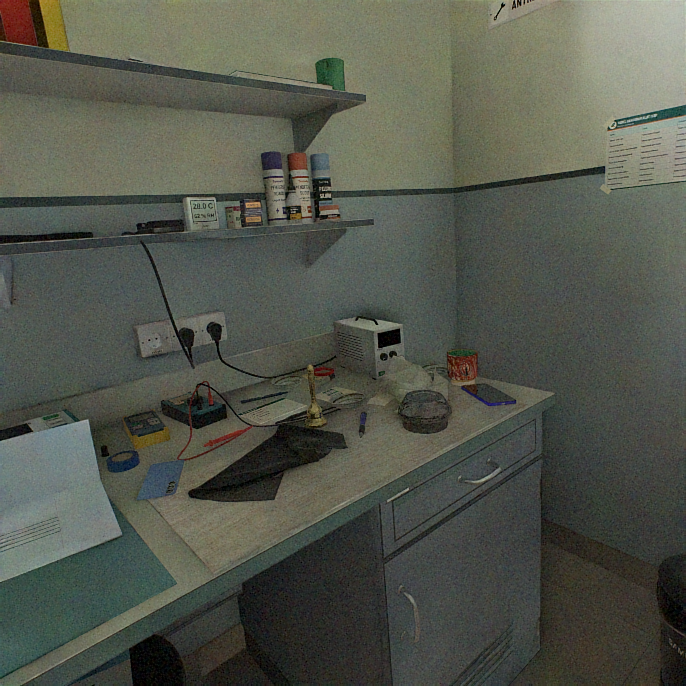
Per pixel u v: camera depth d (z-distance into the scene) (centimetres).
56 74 98.2
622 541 181.4
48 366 118.3
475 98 189.4
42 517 85.1
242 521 79.1
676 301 152.1
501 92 181.0
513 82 176.8
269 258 153.1
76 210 117.8
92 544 76.2
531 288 187.7
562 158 169.2
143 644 101.5
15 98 107.9
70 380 121.7
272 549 72.7
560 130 167.8
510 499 122.4
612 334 168.5
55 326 118.1
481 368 213.4
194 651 154.0
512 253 190.8
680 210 146.5
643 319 160.2
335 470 93.0
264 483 90.0
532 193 179.7
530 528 131.1
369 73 169.0
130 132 123.2
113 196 122.6
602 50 153.6
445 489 104.3
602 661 150.9
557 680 146.0
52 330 117.8
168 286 134.1
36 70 95.4
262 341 155.3
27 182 111.1
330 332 169.5
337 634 113.3
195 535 76.5
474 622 118.7
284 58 147.7
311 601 120.0
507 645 130.9
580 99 161.1
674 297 152.3
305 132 150.0
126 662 96.9
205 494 87.9
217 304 143.9
